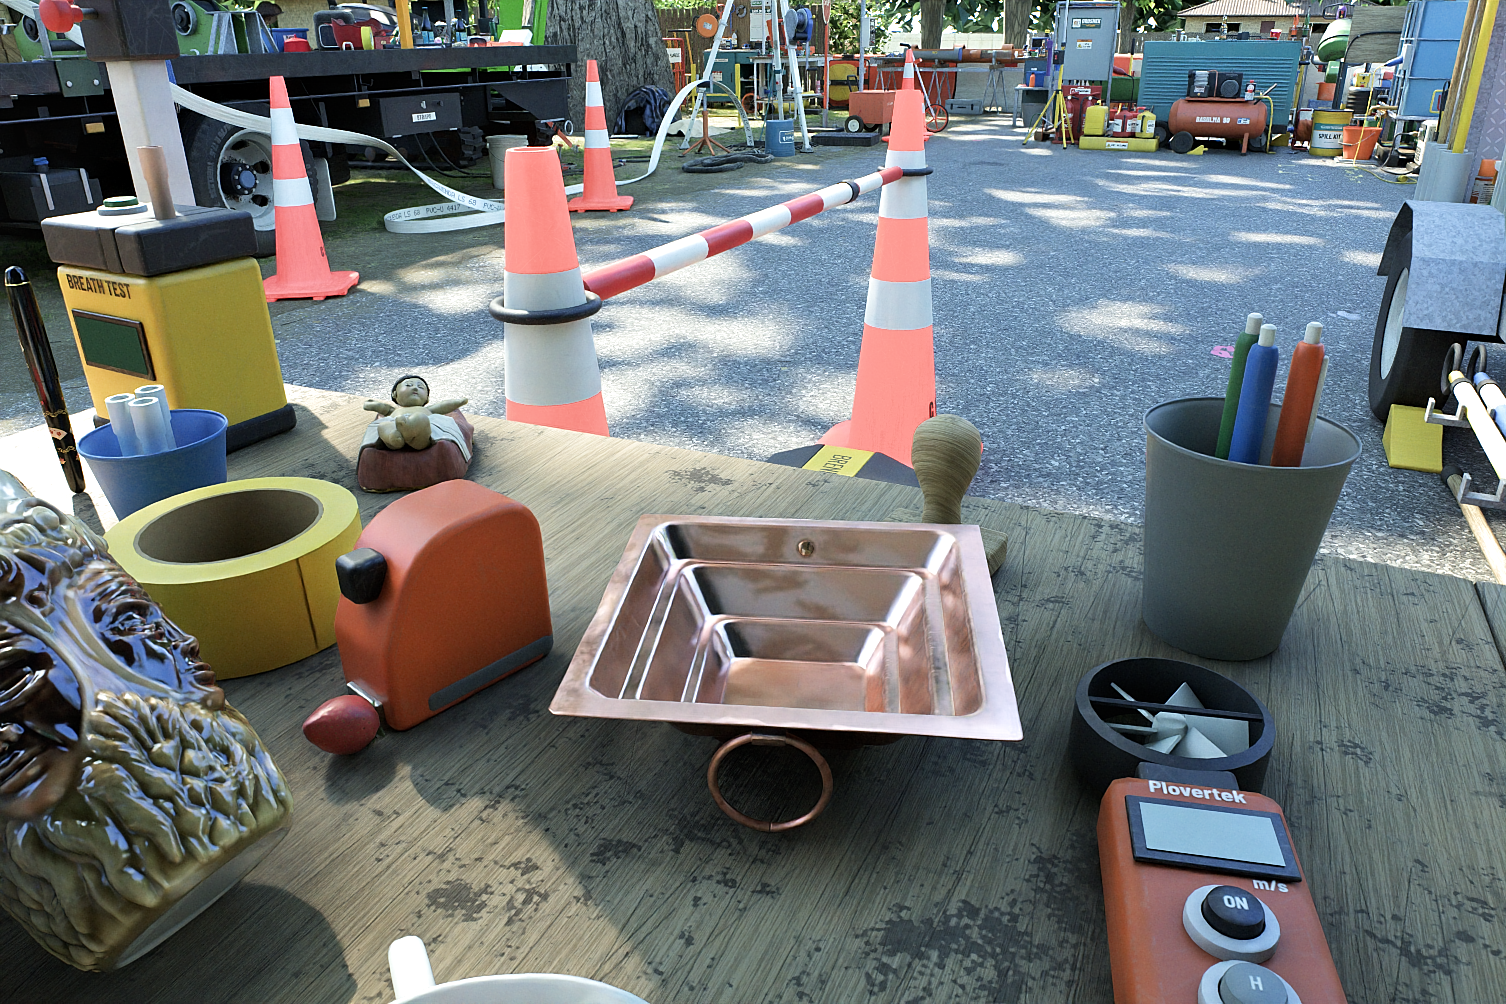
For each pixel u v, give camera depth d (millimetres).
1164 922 270
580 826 346
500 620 413
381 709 390
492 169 7570
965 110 14403
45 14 742
